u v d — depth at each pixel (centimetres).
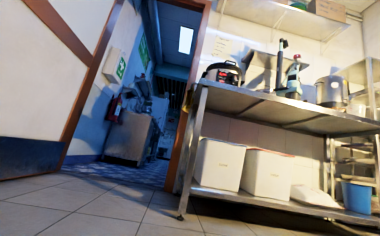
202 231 77.1
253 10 179.4
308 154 164.8
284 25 190.1
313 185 158.2
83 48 131.3
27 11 84.2
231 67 122.8
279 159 108.7
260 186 104.1
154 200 109.5
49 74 106.0
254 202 91.5
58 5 101.9
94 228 61.7
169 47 428.3
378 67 161.2
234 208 129.0
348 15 219.7
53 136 121.5
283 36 195.9
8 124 87.2
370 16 209.9
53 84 110.9
